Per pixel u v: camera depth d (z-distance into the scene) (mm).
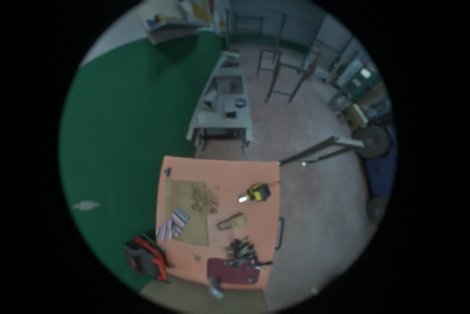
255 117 1096
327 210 553
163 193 264
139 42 126
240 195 254
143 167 305
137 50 139
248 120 591
